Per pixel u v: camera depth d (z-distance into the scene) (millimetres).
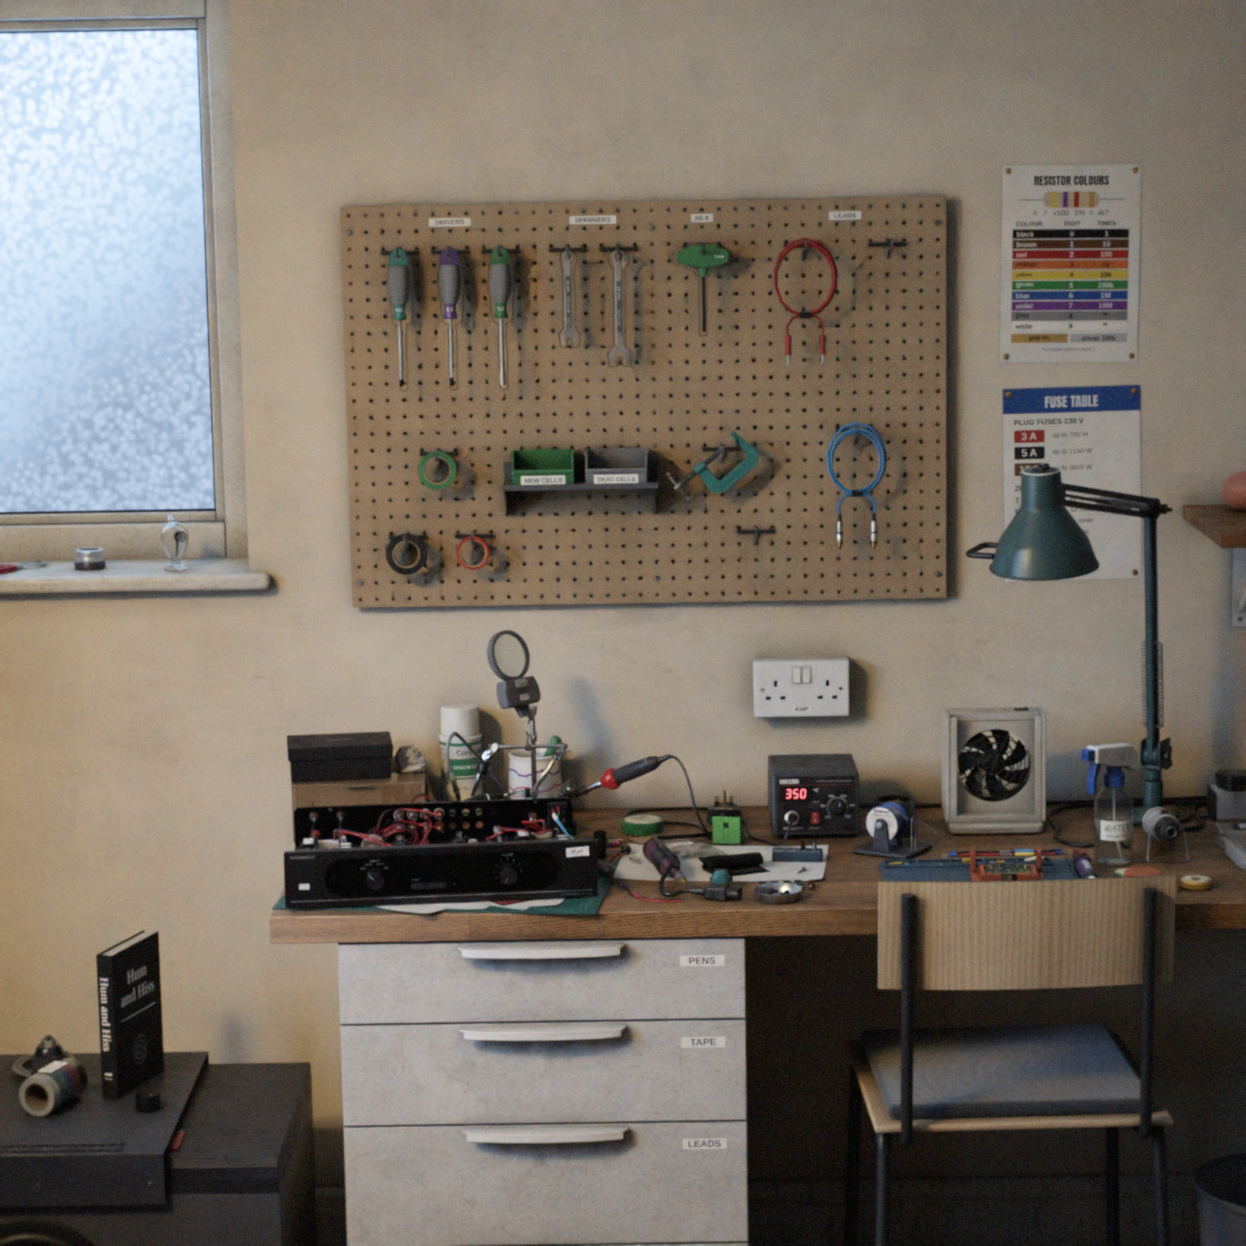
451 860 4279
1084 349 4756
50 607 4828
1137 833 4644
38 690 4849
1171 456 4783
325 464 4791
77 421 4972
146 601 4826
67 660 4842
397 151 4713
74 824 4884
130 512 4991
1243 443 4780
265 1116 4529
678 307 4727
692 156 4713
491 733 4858
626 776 4668
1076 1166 4967
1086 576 4812
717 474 4768
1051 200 4720
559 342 4736
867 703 4848
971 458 4785
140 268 4933
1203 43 4683
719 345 4759
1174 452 4782
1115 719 4850
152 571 4838
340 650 4837
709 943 4262
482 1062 4290
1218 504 4790
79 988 4926
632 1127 4305
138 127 4897
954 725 4639
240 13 4681
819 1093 4949
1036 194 4718
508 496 4775
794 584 4795
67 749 4864
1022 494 4280
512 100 4701
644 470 4670
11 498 4993
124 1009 4577
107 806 4879
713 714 4851
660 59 4690
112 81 4886
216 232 4893
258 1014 4932
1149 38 4682
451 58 4691
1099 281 4739
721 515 4778
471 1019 4281
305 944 4913
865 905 4259
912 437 4757
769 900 4274
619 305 4684
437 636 4833
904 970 4187
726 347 4736
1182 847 4554
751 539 4784
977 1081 4369
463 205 4704
